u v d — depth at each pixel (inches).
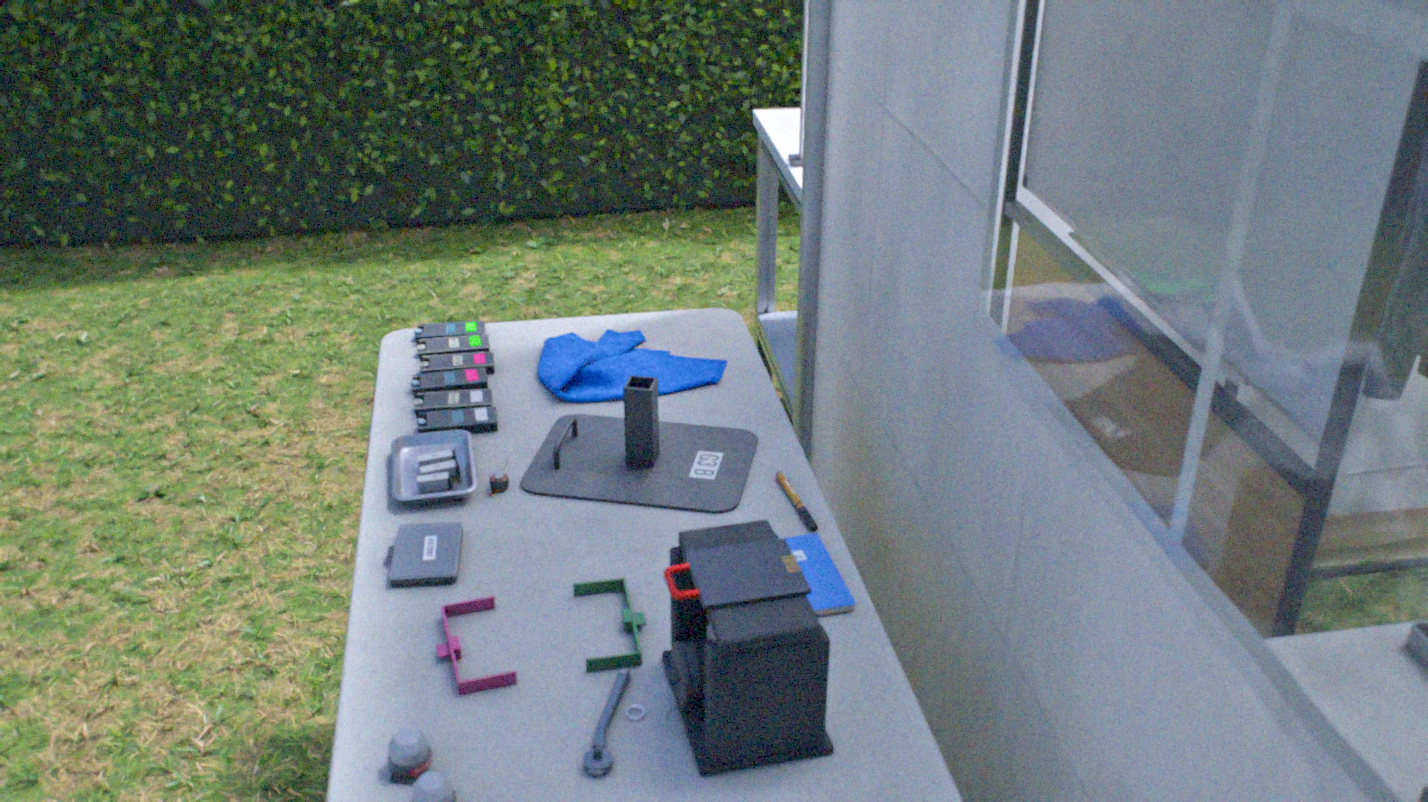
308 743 93.55
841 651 57.70
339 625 105.35
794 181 110.88
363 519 66.64
